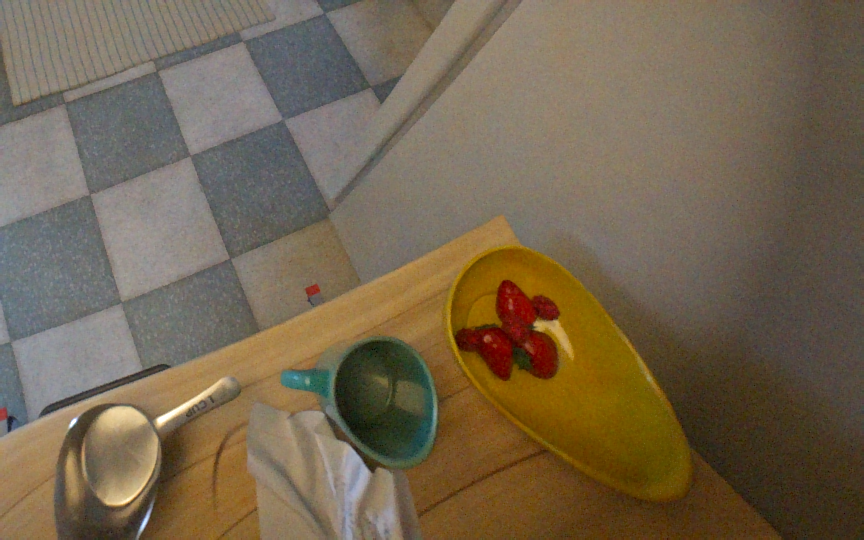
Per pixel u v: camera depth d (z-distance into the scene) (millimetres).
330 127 1525
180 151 1493
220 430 420
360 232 1164
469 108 634
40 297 1294
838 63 327
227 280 1313
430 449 339
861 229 358
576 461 377
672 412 394
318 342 457
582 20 427
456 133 679
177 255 1347
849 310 384
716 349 454
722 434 497
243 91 1590
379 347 425
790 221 373
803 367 421
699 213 404
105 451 413
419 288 479
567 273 430
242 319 1264
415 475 407
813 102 338
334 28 1705
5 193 1437
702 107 369
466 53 622
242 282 1310
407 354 379
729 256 406
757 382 448
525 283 460
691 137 382
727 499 426
